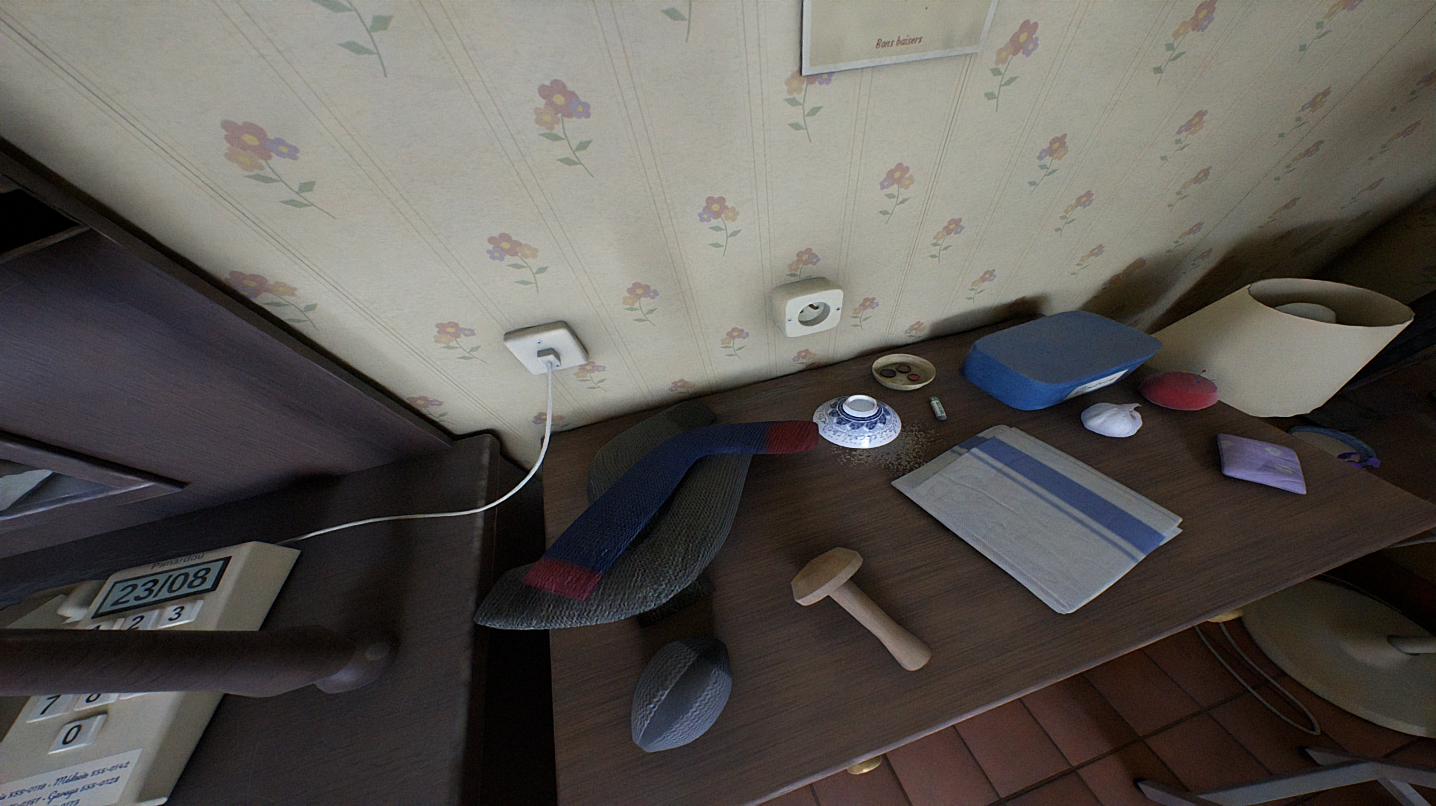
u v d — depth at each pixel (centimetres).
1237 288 79.5
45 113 20.3
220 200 24.9
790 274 43.2
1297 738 79.2
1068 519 36.8
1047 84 34.3
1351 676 82.7
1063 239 51.7
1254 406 50.0
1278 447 40.2
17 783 24.2
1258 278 78.6
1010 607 33.1
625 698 30.7
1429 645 76.5
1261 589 32.5
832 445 47.4
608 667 32.4
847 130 32.6
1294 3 34.9
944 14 27.6
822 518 40.5
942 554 36.8
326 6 20.2
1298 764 76.6
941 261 48.4
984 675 29.9
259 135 23.1
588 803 26.6
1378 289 79.1
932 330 60.0
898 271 47.6
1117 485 39.0
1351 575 99.5
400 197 27.5
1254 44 37.0
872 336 56.8
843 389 54.5
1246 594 32.3
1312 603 92.8
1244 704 83.6
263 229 26.8
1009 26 29.9
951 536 38.0
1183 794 67.9
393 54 22.1
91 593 31.8
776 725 28.8
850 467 44.9
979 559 36.2
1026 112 35.9
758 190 34.5
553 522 42.9
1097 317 52.3
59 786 24.0
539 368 41.0
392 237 29.3
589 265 35.6
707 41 25.5
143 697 26.8
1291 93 43.0
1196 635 93.1
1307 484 38.8
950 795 77.5
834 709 29.1
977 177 40.0
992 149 37.9
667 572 31.3
